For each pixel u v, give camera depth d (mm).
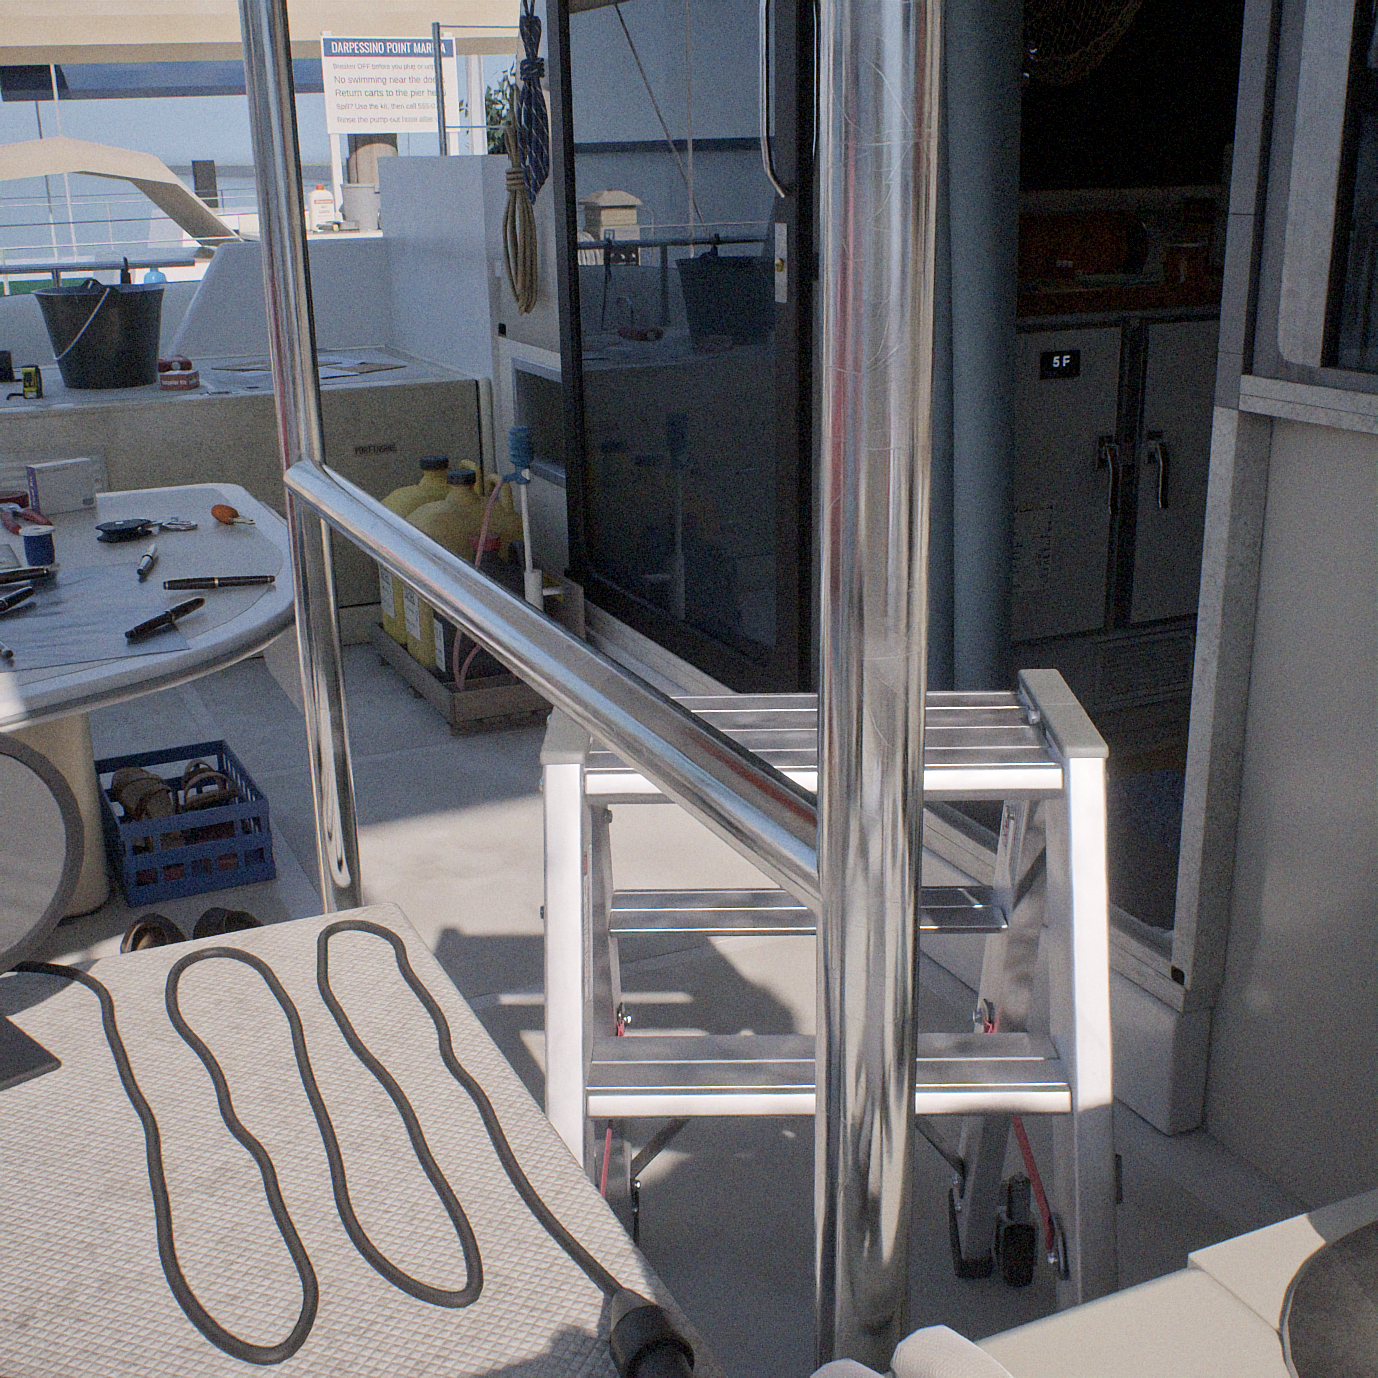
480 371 4386
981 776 1265
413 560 709
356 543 795
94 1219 702
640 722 499
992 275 2732
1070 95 4492
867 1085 404
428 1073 809
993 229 2714
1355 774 1829
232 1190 720
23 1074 805
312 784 987
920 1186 2041
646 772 492
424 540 723
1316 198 1708
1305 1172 1992
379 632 4109
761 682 3060
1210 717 1952
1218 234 4405
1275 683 1921
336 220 7406
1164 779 3307
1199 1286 432
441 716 3785
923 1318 1811
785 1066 1290
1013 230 2785
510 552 3770
